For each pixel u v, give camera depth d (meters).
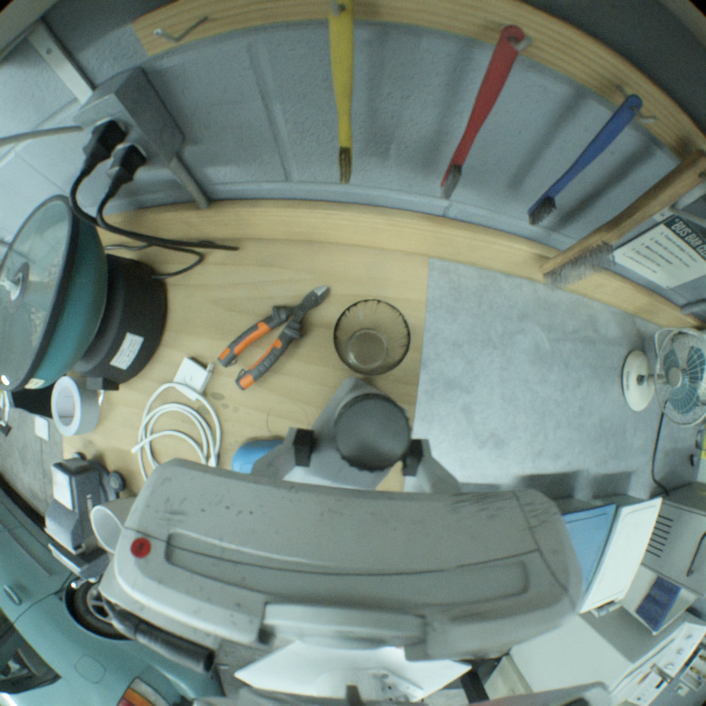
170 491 0.102
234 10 0.074
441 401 0.398
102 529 0.291
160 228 0.384
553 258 0.297
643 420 0.388
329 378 0.403
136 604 0.061
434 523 0.101
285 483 0.117
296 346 0.408
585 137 0.144
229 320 0.412
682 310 0.319
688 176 0.078
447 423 0.395
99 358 0.305
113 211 0.344
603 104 0.103
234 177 0.296
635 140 0.113
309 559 0.086
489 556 0.086
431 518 0.103
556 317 0.411
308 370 0.404
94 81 0.100
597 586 0.261
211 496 0.104
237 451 0.363
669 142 0.080
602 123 0.120
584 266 0.259
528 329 0.409
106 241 0.414
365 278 0.418
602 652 0.448
